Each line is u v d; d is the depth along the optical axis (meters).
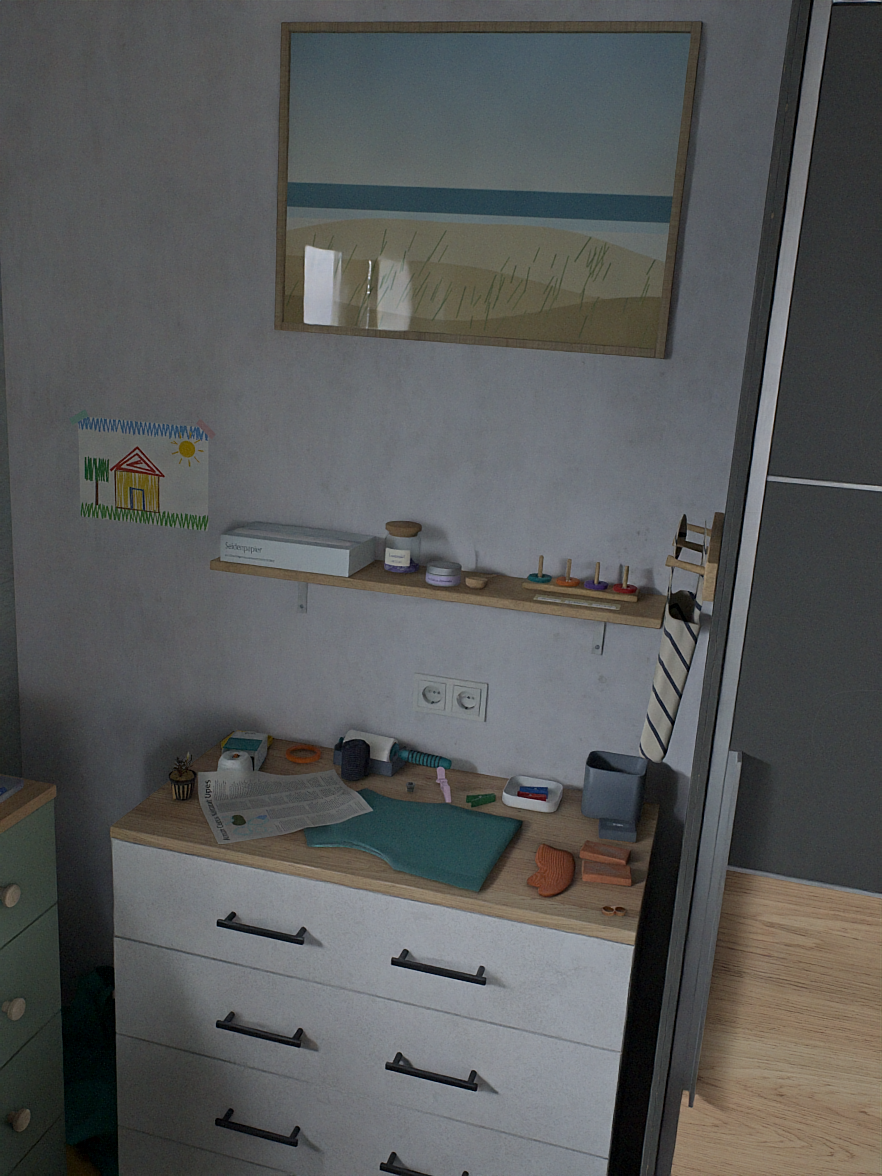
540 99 1.790
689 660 1.456
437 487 2.003
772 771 1.310
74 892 2.462
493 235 1.862
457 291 1.901
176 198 2.011
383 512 2.044
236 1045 1.845
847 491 1.213
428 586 1.890
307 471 2.066
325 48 1.866
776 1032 1.388
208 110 1.956
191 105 1.962
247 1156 1.896
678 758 1.998
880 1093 1.369
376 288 1.939
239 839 1.788
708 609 1.919
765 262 1.169
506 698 2.063
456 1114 1.755
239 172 1.967
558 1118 1.704
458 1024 1.714
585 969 1.630
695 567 1.375
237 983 1.814
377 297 1.942
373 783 2.033
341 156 1.901
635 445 1.887
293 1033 1.807
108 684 2.304
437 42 1.813
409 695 2.118
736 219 1.759
